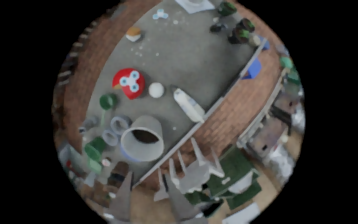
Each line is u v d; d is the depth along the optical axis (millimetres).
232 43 381
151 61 397
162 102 483
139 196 1785
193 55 407
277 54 1078
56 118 761
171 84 453
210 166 1047
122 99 448
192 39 373
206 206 1694
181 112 517
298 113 911
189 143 1632
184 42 377
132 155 403
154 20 310
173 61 410
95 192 1050
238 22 303
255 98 1446
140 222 1110
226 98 1380
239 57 424
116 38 847
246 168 1285
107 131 460
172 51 390
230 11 231
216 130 1597
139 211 1396
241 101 1433
